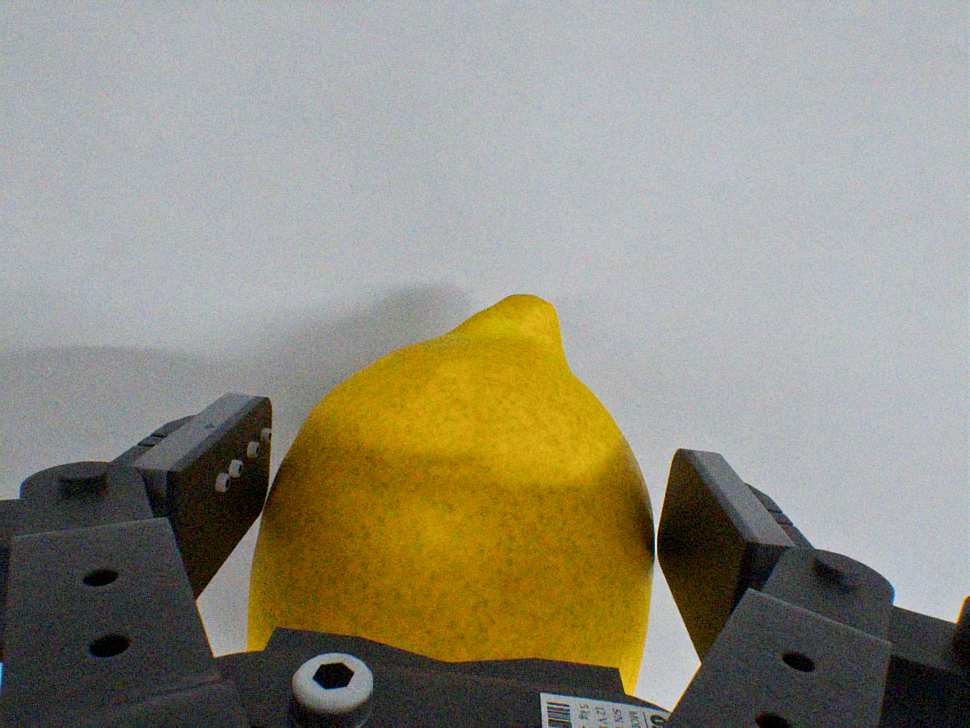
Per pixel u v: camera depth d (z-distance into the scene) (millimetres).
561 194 195
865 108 218
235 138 182
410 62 194
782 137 211
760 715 50
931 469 199
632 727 55
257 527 165
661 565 125
